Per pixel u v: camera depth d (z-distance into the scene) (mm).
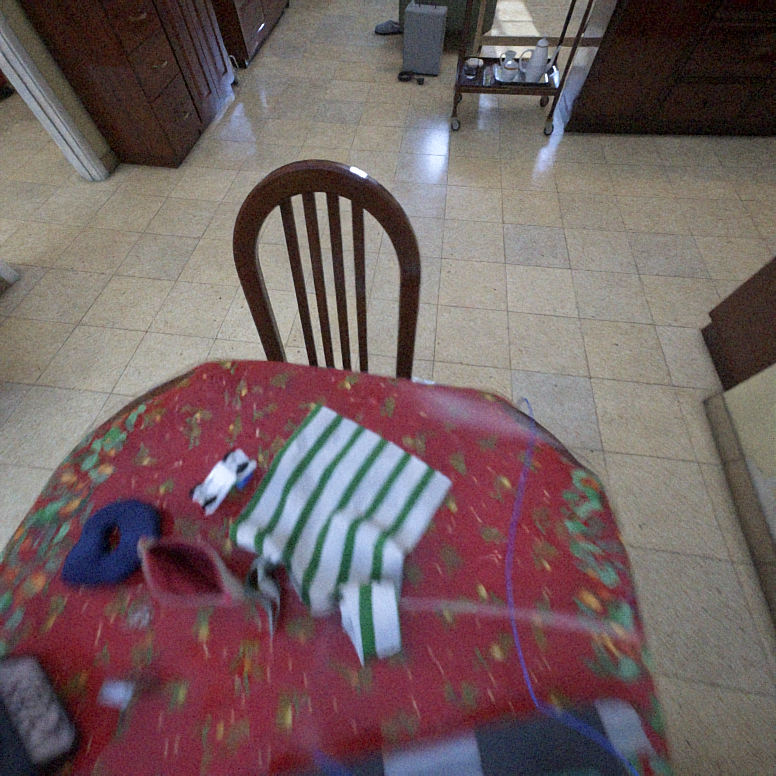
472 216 2098
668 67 2194
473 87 2350
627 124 2431
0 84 2761
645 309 1741
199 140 2519
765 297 1388
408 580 499
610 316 1721
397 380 659
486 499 553
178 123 2258
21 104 2727
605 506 542
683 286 1812
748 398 1314
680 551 1218
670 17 2030
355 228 575
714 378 1548
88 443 596
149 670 454
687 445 1401
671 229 2025
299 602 487
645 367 1578
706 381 1541
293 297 1791
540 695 440
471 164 2363
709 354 1609
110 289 1823
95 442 596
